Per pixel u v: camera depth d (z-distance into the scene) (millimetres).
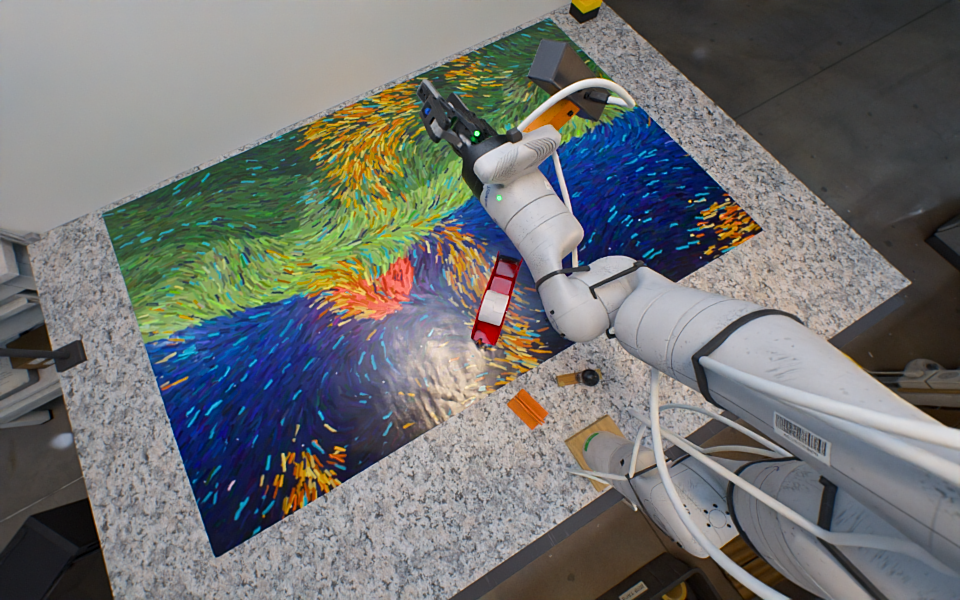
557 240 314
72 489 1446
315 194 887
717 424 709
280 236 852
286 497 678
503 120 950
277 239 850
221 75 766
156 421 726
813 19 2202
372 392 736
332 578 637
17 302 930
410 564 641
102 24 604
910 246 1719
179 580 640
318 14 759
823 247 822
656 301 229
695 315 201
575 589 1314
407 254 832
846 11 2219
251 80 806
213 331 782
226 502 677
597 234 840
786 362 151
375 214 867
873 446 118
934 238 1686
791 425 145
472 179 358
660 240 833
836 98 2007
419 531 657
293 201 882
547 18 1067
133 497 683
